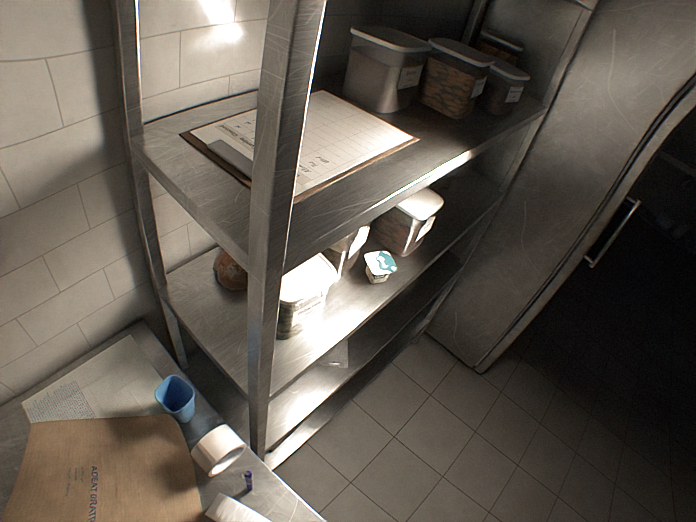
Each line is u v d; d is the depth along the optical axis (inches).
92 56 15.88
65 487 20.59
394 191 20.57
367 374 62.66
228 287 30.92
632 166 38.61
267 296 16.37
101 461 22.47
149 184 23.14
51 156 17.38
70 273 23.06
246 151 20.33
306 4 8.18
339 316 31.84
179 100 22.38
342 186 19.96
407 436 64.72
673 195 135.26
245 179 18.69
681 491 62.82
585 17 32.28
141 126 19.95
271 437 37.73
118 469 22.48
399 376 73.16
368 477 58.32
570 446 66.60
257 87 26.78
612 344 89.31
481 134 28.83
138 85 18.04
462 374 75.83
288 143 11.32
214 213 16.82
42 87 14.86
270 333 19.01
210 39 20.95
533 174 49.57
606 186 42.38
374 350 47.72
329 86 29.21
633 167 38.54
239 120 22.59
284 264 15.98
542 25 38.18
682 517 59.44
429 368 75.57
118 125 19.94
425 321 72.57
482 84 29.01
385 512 54.27
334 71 31.88
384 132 24.84
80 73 15.95
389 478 58.70
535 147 47.49
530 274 57.02
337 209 18.59
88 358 27.95
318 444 61.05
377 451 61.90
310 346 29.38
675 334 97.82
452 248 65.73
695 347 95.41
